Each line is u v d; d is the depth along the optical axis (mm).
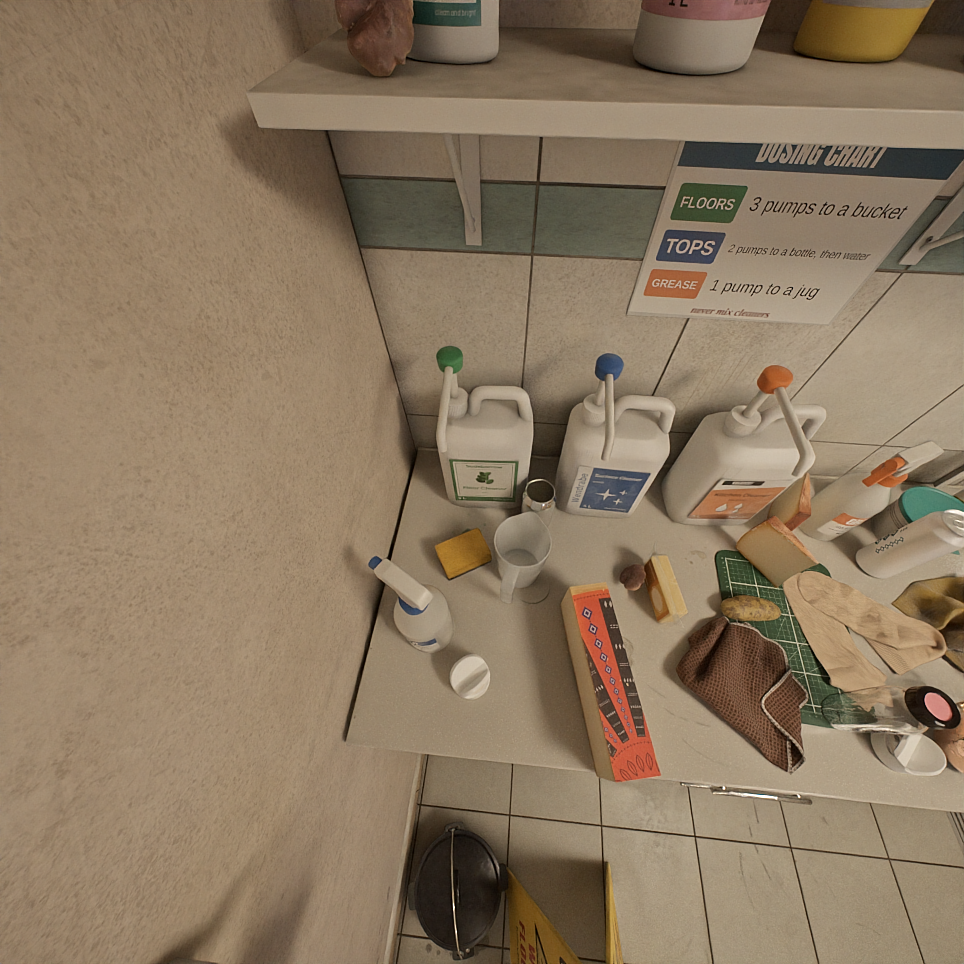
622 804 1258
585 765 587
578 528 802
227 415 325
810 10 290
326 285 468
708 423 670
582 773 1302
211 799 340
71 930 232
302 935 535
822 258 500
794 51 313
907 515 721
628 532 797
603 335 624
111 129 221
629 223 488
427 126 260
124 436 241
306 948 550
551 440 853
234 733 364
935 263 495
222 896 364
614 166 441
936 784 574
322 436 486
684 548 778
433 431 863
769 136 249
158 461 265
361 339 579
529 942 945
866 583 739
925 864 1181
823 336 592
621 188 459
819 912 1126
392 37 259
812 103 239
